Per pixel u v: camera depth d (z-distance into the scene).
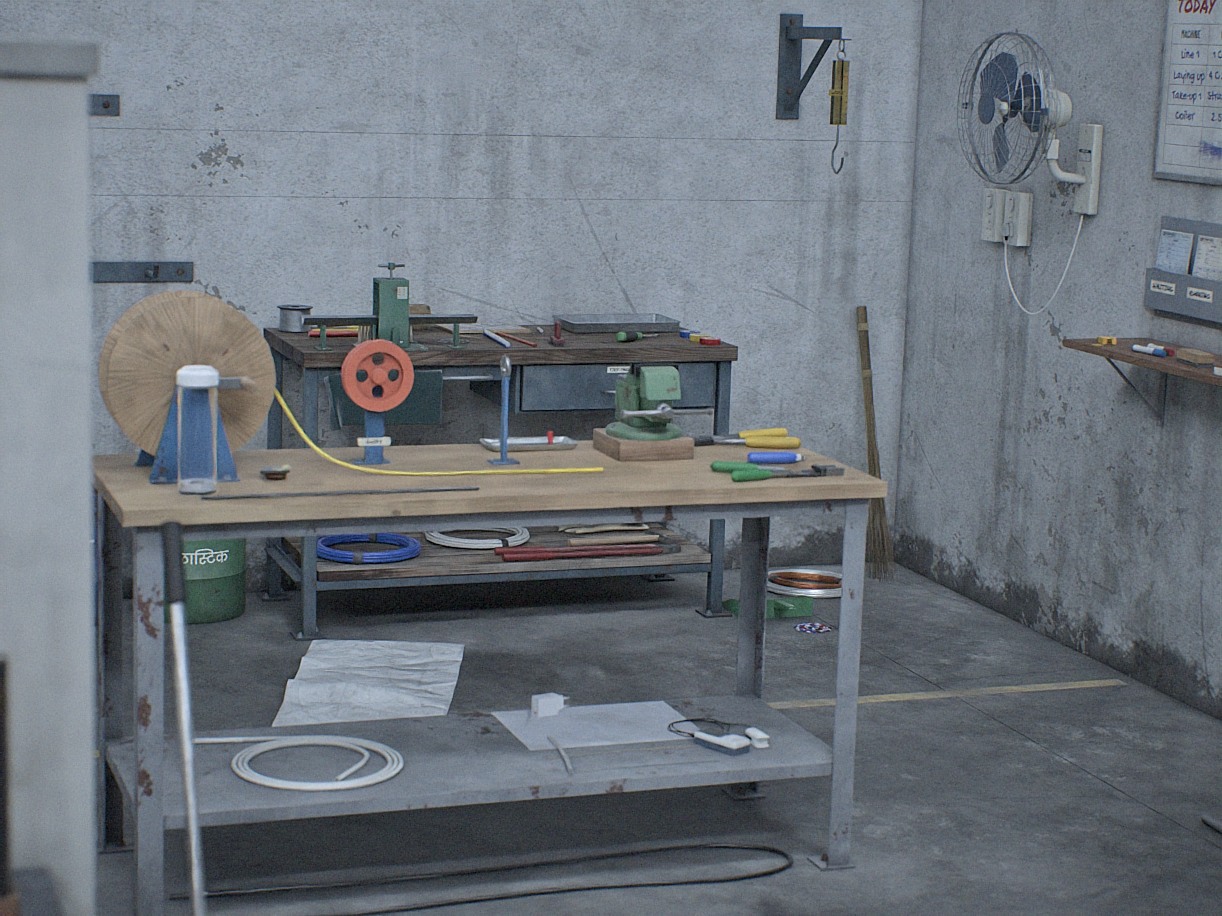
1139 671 6.788
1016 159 7.365
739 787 5.680
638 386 5.195
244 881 4.979
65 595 2.577
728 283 7.870
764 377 7.974
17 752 2.590
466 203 7.521
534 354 7.029
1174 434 6.584
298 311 7.220
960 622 7.416
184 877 4.992
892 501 8.220
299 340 7.055
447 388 7.607
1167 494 6.626
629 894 4.974
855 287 8.029
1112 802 5.688
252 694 6.369
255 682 6.486
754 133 7.807
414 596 7.527
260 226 7.314
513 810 5.486
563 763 5.058
